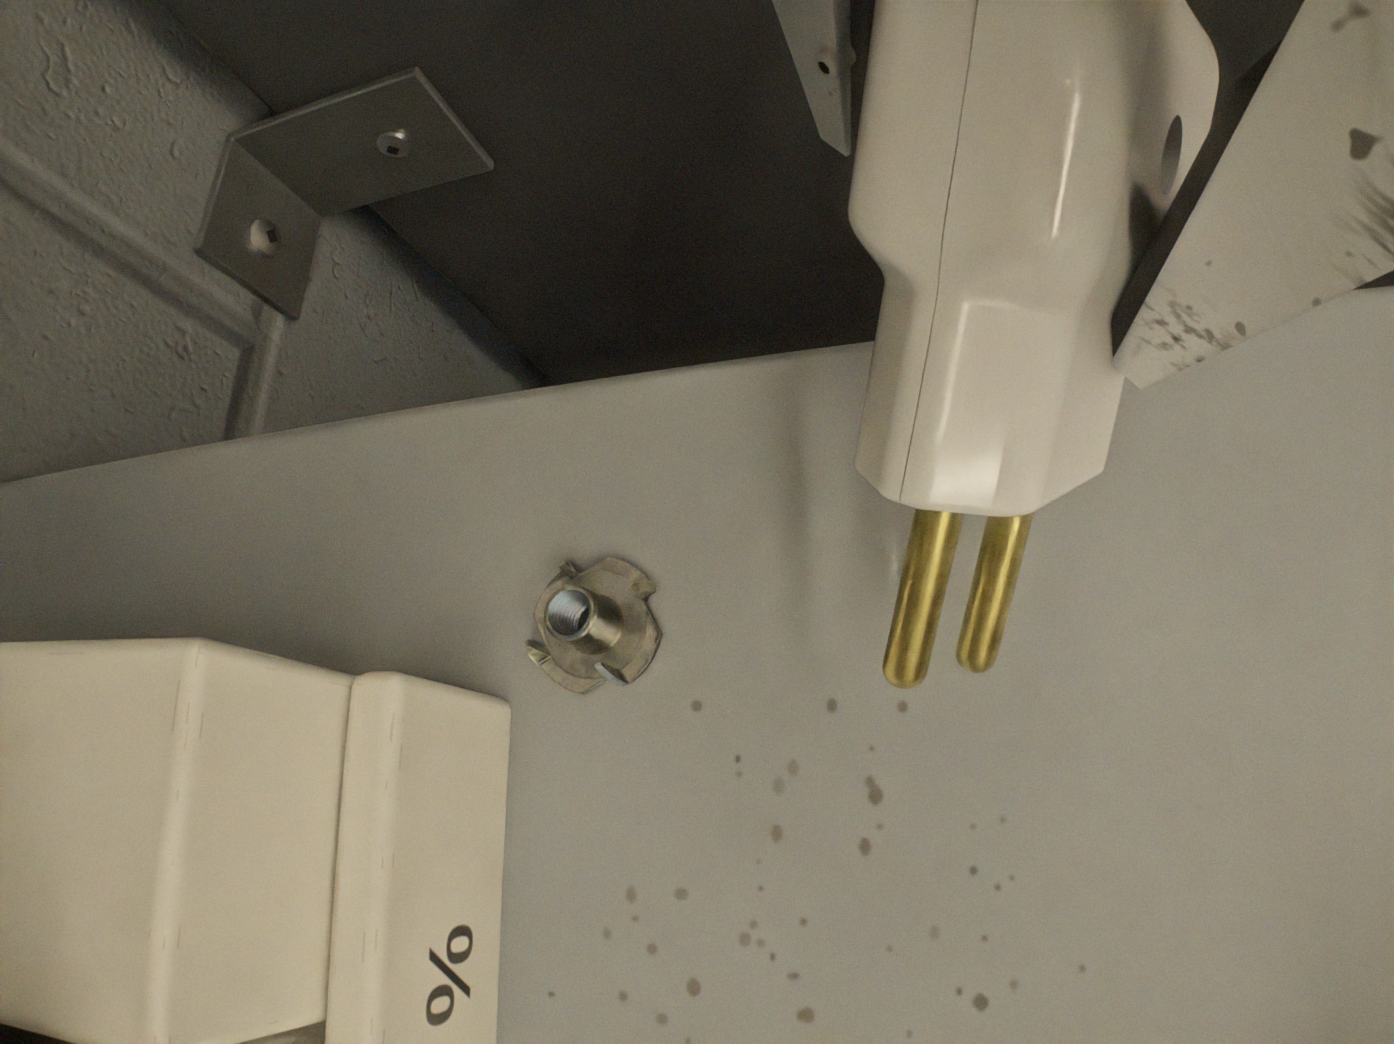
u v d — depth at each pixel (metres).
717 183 0.311
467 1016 0.102
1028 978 0.093
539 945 0.112
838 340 0.418
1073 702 0.101
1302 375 0.103
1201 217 0.051
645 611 0.120
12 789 0.084
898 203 0.060
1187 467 0.104
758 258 0.356
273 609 0.143
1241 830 0.091
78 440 0.223
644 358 0.439
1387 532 0.094
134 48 0.242
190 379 0.263
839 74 0.071
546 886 0.114
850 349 0.124
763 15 0.238
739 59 0.255
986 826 0.100
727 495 0.123
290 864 0.089
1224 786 0.093
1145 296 0.063
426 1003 0.095
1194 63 0.062
